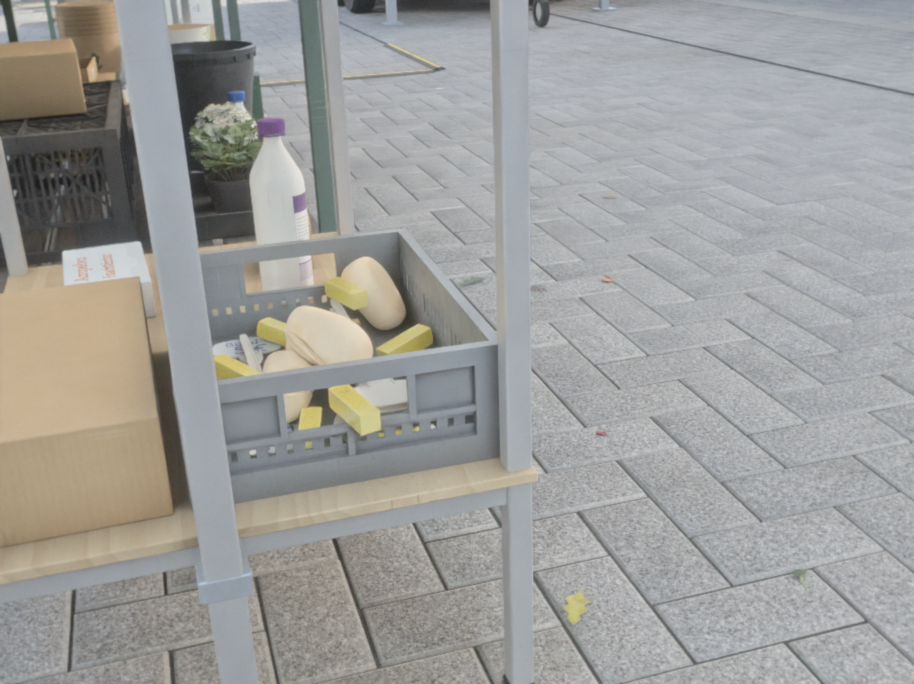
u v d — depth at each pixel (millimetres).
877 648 1144
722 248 2457
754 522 1385
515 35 831
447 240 2582
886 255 2366
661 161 3273
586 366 1859
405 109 4261
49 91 1878
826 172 3077
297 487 960
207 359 786
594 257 2426
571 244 2520
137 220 2039
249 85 2391
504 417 968
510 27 827
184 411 796
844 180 2985
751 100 4206
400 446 977
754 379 1786
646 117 3936
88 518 909
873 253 2385
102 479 899
